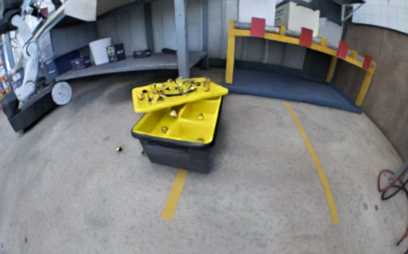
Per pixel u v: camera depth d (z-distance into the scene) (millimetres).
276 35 624
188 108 463
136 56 1069
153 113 419
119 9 1062
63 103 811
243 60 1322
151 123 408
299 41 599
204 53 1116
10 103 347
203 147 290
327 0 695
